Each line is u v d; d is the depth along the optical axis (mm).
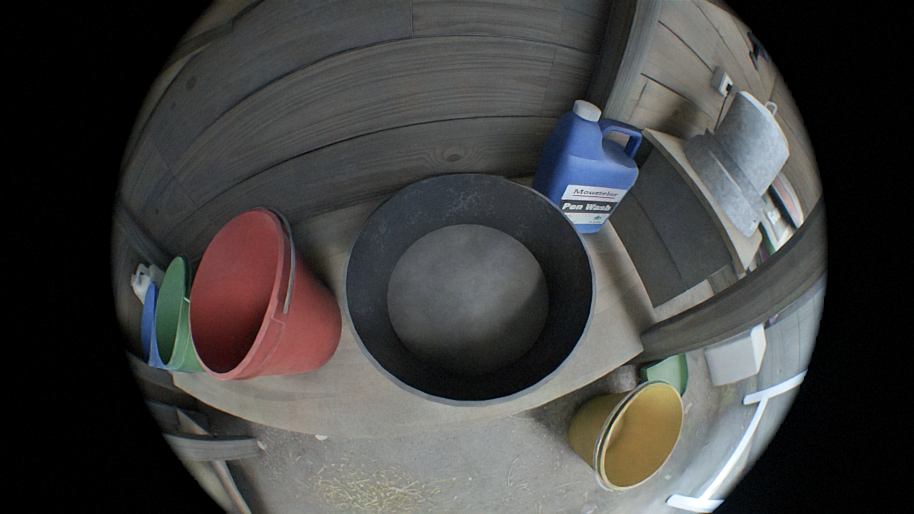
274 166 353
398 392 318
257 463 229
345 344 352
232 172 298
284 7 92
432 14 211
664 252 507
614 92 305
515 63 320
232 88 157
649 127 493
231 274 249
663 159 435
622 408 281
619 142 545
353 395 305
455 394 238
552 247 400
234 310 247
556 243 389
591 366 344
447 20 226
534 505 295
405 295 402
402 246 436
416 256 444
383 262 394
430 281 418
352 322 258
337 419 276
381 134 397
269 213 227
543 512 275
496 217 462
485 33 258
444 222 472
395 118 376
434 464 377
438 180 396
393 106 352
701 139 341
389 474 346
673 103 396
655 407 325
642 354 356
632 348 356
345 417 281
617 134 515
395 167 481
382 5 174
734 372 301
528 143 508
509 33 261
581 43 276
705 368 449
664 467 270
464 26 241
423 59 285
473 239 469
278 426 235
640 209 577
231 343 204
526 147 519
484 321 384
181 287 202
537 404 313
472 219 478
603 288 426
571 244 355
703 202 329
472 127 439
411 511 279
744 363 262
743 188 235
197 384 193
